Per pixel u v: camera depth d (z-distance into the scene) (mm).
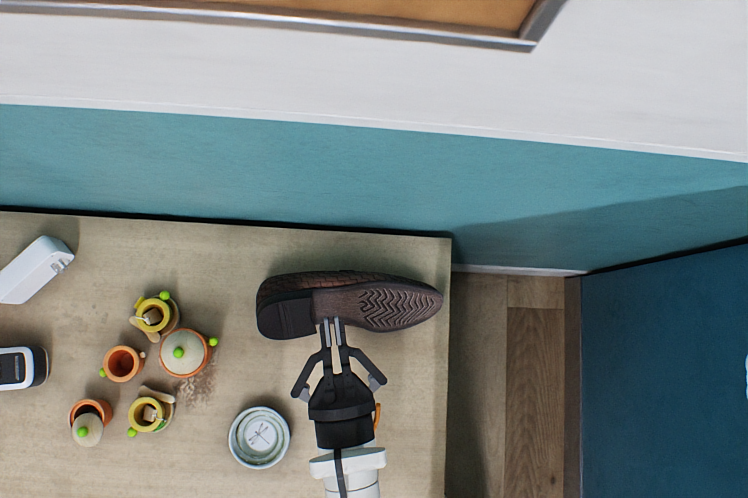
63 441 770
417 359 848
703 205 643
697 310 915
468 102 385
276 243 854
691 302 933
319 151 510
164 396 779
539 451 1397
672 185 565
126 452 778
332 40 308
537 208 703
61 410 776
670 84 338
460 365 1412
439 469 824
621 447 1130
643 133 425
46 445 766
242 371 816
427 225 854
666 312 1007
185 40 312
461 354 1417
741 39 279
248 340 825
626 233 845
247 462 777
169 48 322
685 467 911
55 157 558
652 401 1030
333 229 928
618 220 752
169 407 785
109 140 498
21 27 297
